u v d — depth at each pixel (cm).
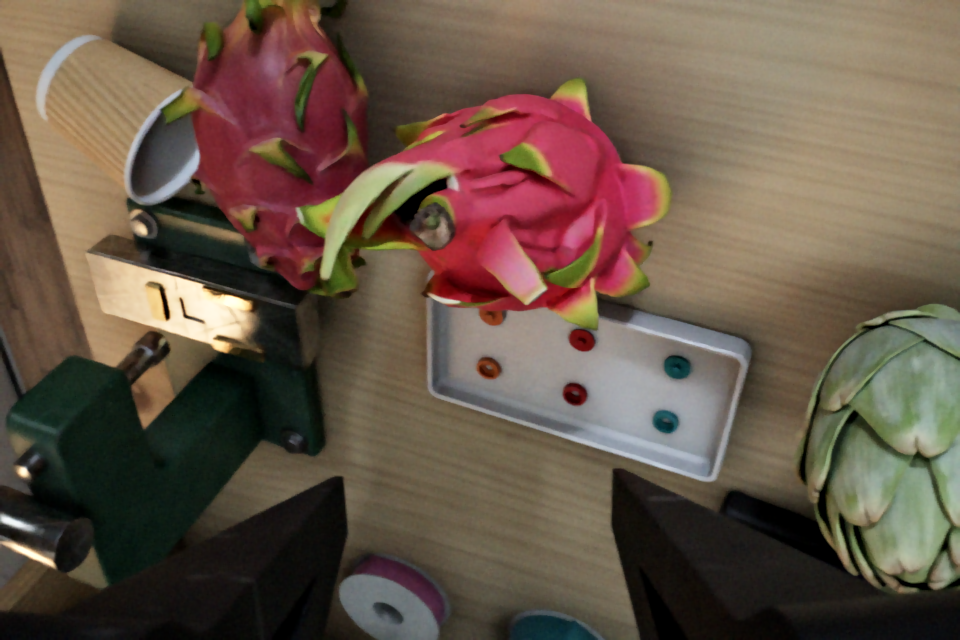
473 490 56.0
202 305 50.5
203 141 38.9
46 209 182.1
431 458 55.8
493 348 48.4
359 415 56.1
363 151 40.7
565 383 47.9
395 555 62.9
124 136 42.6
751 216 39.3
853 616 8.5
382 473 58.4
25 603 57.6
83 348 203.9
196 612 10.5
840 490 31.1
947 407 29.9
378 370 53.2
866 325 34.7
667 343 44.1
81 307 60.7
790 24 34.3
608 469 50.8
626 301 44.1
